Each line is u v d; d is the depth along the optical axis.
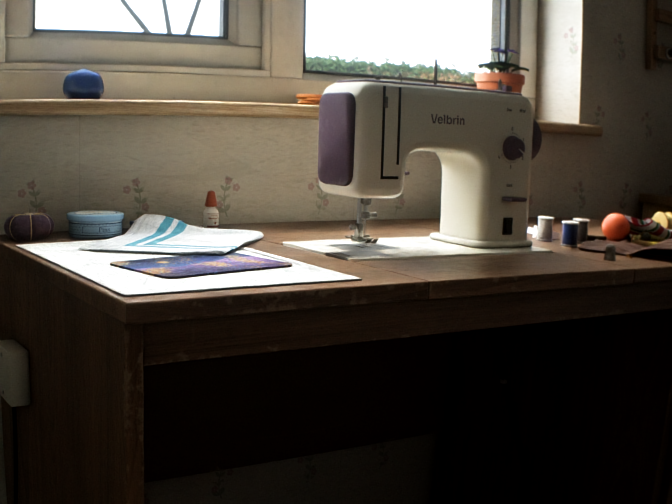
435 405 1.836
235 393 1.620
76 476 1.115
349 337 1.049
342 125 1.194
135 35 1.615
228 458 1.645
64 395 1.125
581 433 1.523
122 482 0.966
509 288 1.084
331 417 1.725
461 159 1.308
